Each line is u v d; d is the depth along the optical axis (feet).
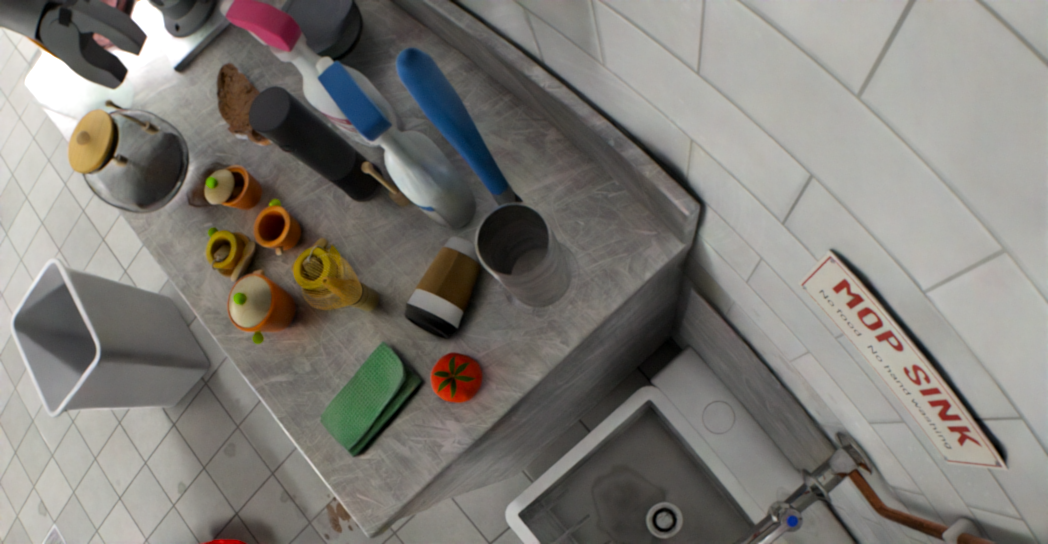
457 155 2.251
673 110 1.341
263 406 6.222
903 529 2.294
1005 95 0.486
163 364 5.750
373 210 2.408
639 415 4.768
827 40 0.688
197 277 2.776
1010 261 0.685
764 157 1.151
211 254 2.592
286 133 1.799
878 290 1.145
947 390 1.108
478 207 2.245
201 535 6.707
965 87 0.533
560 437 5.136
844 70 0.711
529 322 2.224
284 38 1.612
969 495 1.406
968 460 1.226
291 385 2.632
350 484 2.570
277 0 2.475
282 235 2.431
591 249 2.107
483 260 1.796
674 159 1.609
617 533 4.938
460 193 2.049
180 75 2.724
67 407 5.254
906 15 0.527
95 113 2.306
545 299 2.063
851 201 0.982
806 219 1.206
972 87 0.523
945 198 0.727
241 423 6.348
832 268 1.222
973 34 0.462
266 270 2.626
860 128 0.788
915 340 1.145
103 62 2.178
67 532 7.636
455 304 2.160
